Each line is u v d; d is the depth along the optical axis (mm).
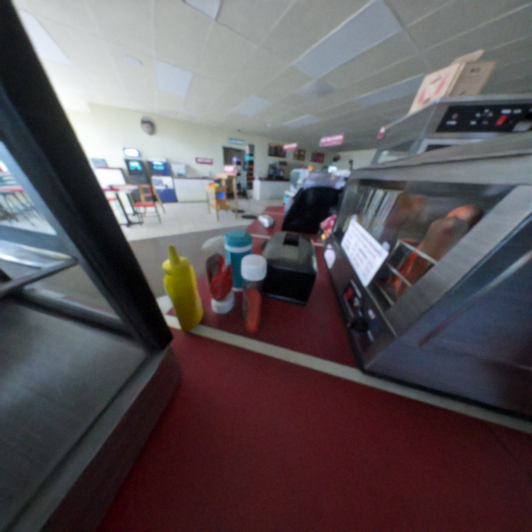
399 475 170
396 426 203
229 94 3109
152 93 3247
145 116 4234
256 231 865
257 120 4528
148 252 2208
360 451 183
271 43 1846
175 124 4892
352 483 164
